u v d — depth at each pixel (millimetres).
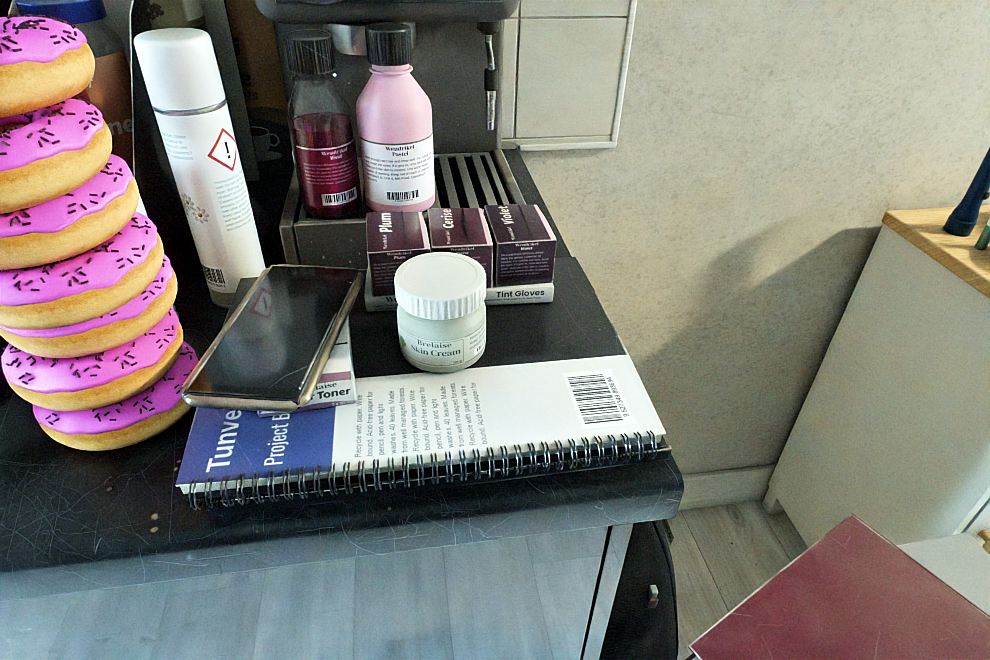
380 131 508
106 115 533
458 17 526
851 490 1181
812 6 836
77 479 397
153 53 422
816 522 1294
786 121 932
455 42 619
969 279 892
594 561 481
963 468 934
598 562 483
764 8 828
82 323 364
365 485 360
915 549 654
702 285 1096
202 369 383
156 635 449
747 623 552
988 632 549
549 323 480
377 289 472
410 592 467
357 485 384
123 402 405
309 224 541
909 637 544
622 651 725
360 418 394
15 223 309
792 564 600
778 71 883
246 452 370
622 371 436
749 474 1437
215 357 392
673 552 1393
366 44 493
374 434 384
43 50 294
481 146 688
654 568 704
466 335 415
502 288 489
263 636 472
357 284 466
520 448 374
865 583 585
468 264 426
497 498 393
